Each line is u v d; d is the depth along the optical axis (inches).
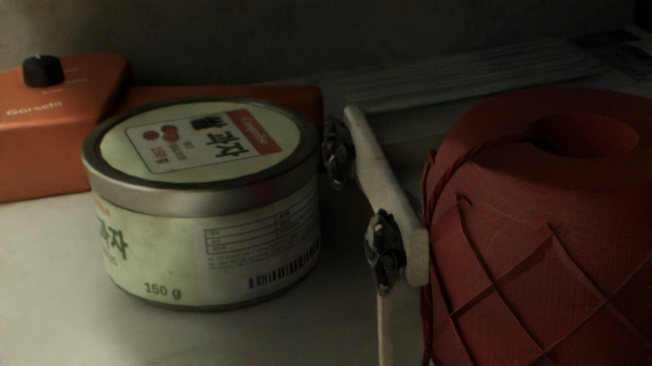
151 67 29.29
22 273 22.43
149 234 20.45
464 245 17.06
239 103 23.06
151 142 21.41
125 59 27.07
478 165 16.81
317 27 30.74
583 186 16.23
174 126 22.03
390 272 12.39
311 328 21.03
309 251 22.09
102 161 20.76
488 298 17.17
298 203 21.24
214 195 19.91
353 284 22.33
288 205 20.99
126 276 21.31
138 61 29.06
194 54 29.61
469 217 16.82
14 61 27.72
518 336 17.27
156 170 20.45
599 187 16.22
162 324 21.05
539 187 16.27
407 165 26.20
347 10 30.88
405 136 28.07
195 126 22.05
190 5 28.92
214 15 29.33
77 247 23.31
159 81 29.56
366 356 20.33
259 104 22.99
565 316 16.85
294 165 20.71
